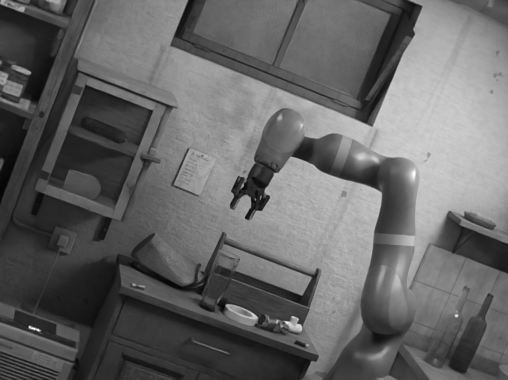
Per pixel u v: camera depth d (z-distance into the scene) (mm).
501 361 4853
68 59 3960
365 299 3970
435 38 4570
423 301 4758
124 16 4405
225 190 4579
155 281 4362
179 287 4416
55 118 4443
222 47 4570
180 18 4429
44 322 4400
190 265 4443
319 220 4649
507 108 4661
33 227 4497
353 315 4743
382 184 4004
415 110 4614
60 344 4239
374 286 3964
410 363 4585
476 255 4761
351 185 4638
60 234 4508
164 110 4229
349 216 4661
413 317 4032
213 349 4201
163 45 4441
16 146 4444
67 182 4323
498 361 4852
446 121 4638
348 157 4001
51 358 4240
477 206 4723
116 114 4201
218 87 4498
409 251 4013
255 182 4023
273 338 4251
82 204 4236
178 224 4581
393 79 4578
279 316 4459
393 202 3972
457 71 4607
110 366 4204
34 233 4516
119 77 4277
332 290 4712
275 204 4615
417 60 4577
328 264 4689
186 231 4590
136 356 4209
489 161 4693
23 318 4344
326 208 4643
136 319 4183
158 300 4159
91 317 4608
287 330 4345
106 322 4255
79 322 4606
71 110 4167
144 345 4207
